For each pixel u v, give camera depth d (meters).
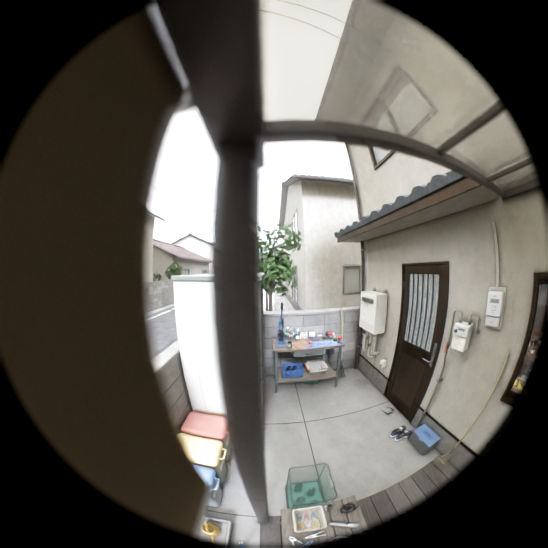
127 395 0.083
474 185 0.481
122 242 0.105
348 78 1.712
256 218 0.251
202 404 1.360
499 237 0.471
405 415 1.219
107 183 0.081
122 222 0.104
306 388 2.449
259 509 0.205
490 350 0.428
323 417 1.696
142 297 0.131
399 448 0.746
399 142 0.311
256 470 0.229
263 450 0.235
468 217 0.816
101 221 0.081
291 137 0.328
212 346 1.387
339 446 1.120
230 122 0.205
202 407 1.358
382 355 2.157
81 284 0.065
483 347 0.525
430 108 0.850
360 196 2.946
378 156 2.308
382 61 0.965
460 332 0.786
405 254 1.849
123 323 0.102
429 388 1.037
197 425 1.072
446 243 1.148
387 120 1.754
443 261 1.200
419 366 1.341
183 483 0.078
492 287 0.553
